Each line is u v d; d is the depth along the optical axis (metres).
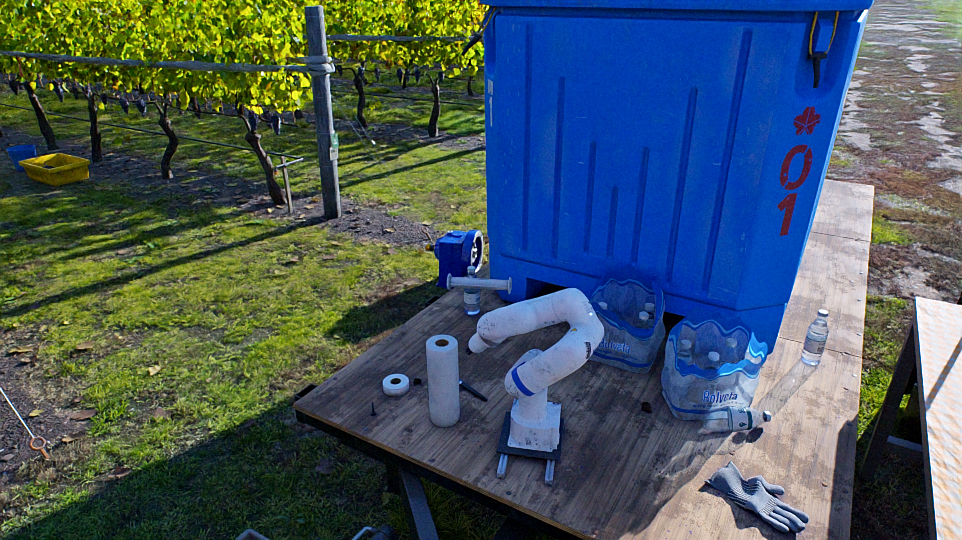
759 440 1.787
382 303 3.743
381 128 8.034
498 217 2.387
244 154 6.929
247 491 2.368
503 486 1.633
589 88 1.992
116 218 5.099
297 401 1.968
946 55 14.847
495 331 1.584
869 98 9.841
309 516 2.280
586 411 1.912
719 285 2.025
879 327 3.451
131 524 2.252
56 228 4.933
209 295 3.850
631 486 1.630
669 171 1.962
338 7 7.540
